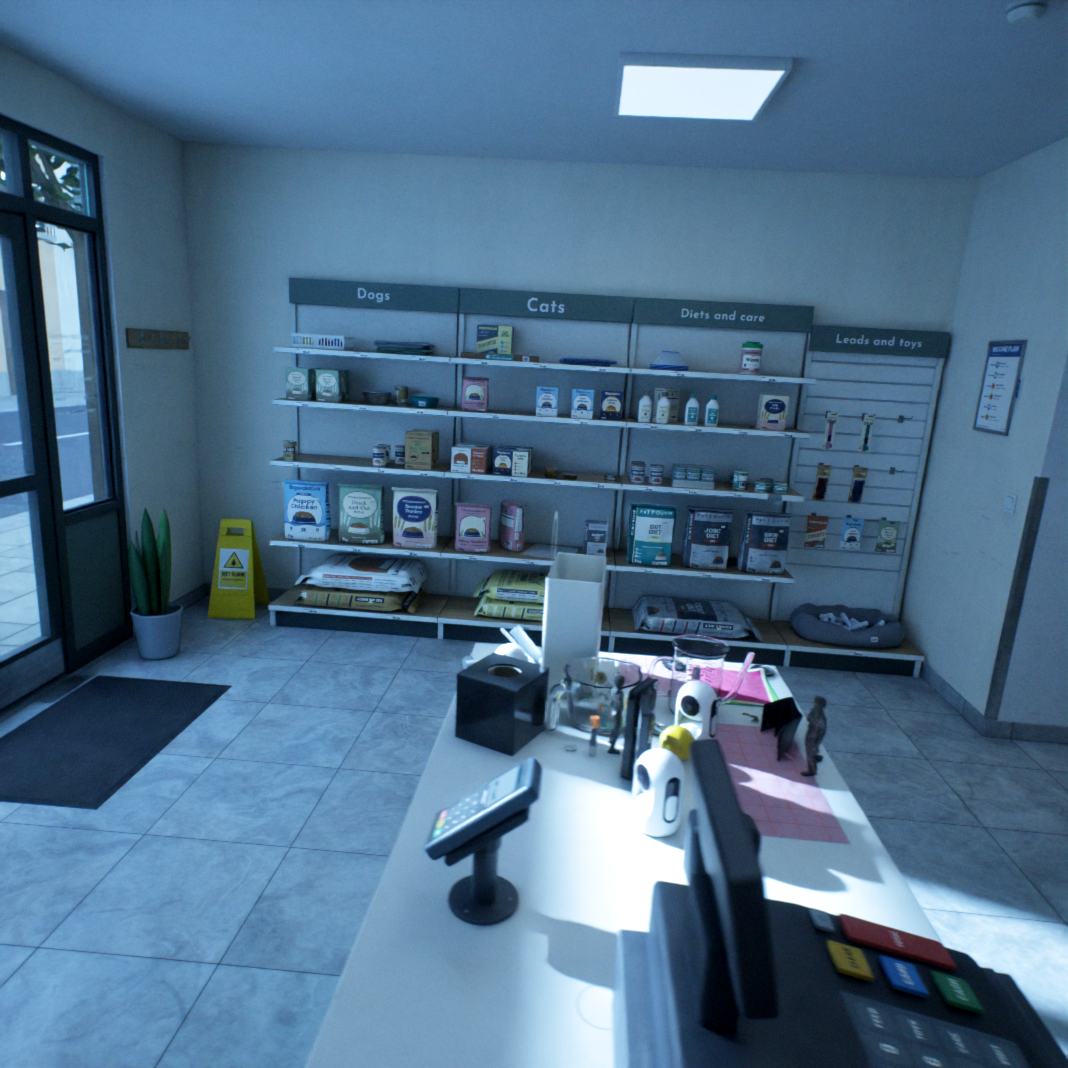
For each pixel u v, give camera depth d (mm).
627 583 4719
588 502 4619
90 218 3645
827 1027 665
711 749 730
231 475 4770
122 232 3851
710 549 4270
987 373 3851
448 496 4669
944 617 4119
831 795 1349
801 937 767
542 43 2661
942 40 2472
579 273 4356
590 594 1603
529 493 4630
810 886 1108
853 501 4427
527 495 4634
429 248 4380
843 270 4259
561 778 1350
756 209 4218
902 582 4584
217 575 4569
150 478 4245
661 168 4202
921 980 754
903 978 734
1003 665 3563
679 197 4230
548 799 1284
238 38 2791
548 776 1353
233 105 3593
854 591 4634
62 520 3592
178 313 4414
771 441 4462
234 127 3966
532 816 1234
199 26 2708
